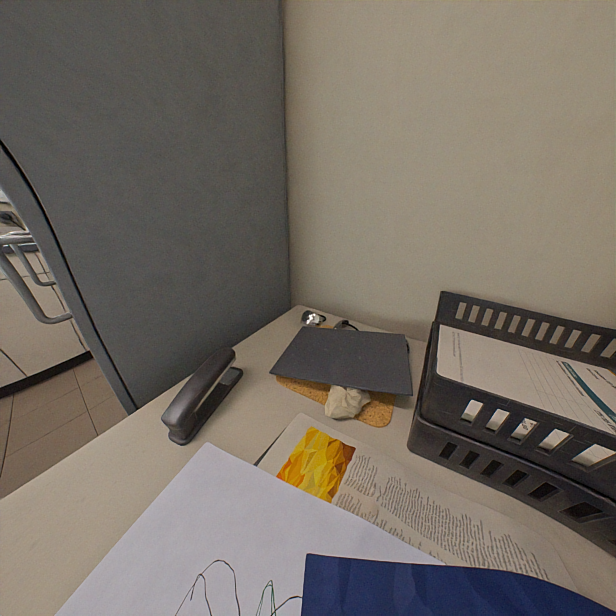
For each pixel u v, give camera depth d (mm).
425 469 220
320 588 122
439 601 126
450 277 421
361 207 471
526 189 297
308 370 332
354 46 347
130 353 312
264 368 379
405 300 494
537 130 263
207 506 177
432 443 214
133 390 325
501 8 244
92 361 1404
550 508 163
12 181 176
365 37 331
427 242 422
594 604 133
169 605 119
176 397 255
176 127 288
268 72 395
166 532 158
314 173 501
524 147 279
